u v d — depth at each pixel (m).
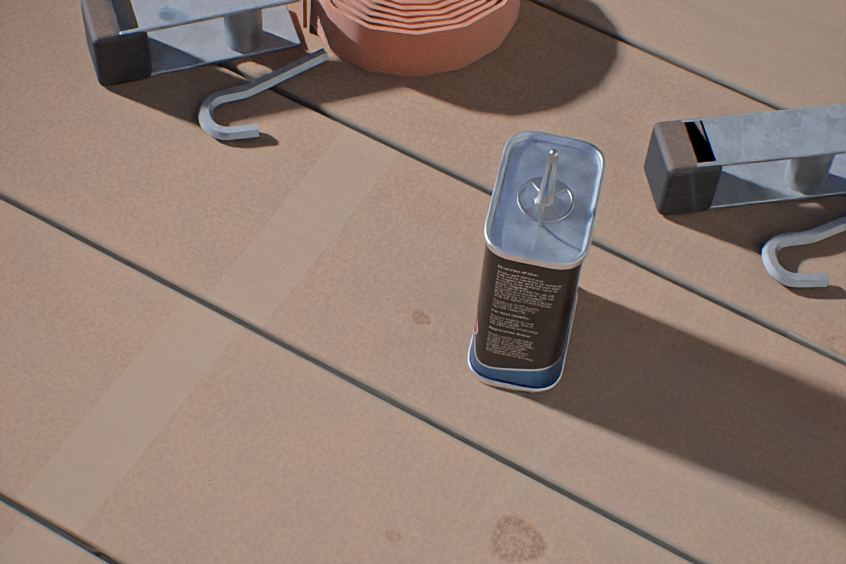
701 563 0.780
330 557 0.769
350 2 0.925
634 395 0.828
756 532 0.786
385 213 0.887
